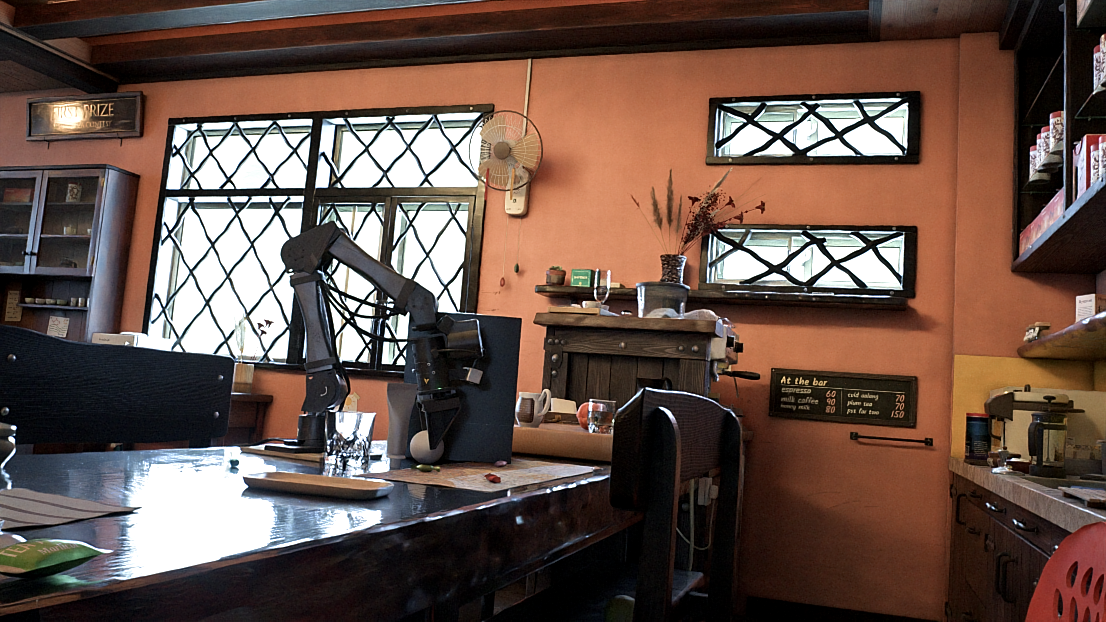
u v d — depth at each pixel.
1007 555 2.230
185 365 2.877
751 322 3.944
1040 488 1.958
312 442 1.632
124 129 5.225
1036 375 3.501
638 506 1.356
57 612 0.527
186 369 2.882
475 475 1.506
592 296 4.067
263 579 0.722
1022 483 2.102
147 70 5.115
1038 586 1.231
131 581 0.587
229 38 4.738
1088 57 2.680
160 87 5.212
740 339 3.950
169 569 0.626
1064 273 3.499
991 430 3.241
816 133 4.060
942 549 3.584
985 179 3.657
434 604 1.031
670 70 4.208
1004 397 2.983
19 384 2.290
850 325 3.807
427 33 4.342
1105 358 3.245
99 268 4.912
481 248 4.400
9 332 2.256
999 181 3.638
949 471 3.568
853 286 3.865
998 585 2.228
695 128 4.134
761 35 4.022
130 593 0.579
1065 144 2.676
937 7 3.544
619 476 1.352
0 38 4.557
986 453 3.293
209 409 2.994
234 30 5.084
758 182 4.010
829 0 3.730
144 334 4.995
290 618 0.752
